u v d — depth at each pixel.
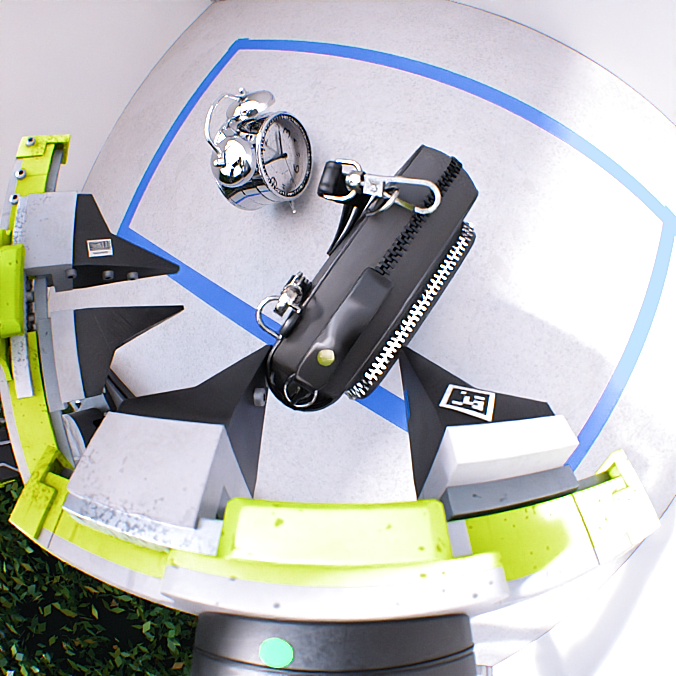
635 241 0.245
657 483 0.235
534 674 0.203
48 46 0.180
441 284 0.128
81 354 0.100
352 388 0.137
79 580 0.799
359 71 0.328
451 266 0.129
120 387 0.445
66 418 0.340
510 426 0.070
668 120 0.183
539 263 0.289
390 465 0.344
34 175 0.085
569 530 0.051
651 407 0.245
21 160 0.078
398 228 0.106
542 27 0.223
